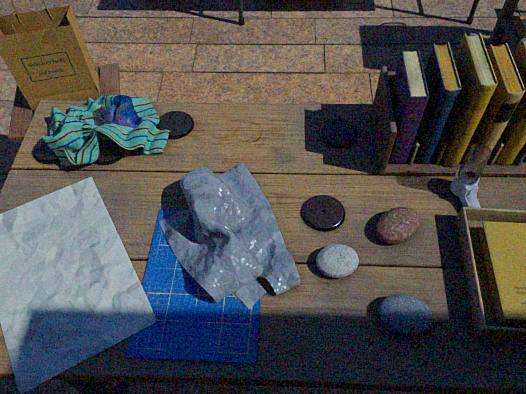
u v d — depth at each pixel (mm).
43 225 985
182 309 871
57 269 927
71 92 1591
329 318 858
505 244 892
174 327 853
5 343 848
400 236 917
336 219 966
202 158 1078
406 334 822
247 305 869
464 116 923
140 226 979
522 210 925
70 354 832
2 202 1022
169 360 823
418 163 1036
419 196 1004
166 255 935
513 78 889
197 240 948
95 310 876
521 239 897
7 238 969
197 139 1112
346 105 1162
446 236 948
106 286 903
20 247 957
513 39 2200
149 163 1074
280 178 1040
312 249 938
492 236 902
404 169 1030
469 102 898
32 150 1103
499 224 917
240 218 973
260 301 879
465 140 962
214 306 873
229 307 871
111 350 836
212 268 861
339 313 862
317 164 1060
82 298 890
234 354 823
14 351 838
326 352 824
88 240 962
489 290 875
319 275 906
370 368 807
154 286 899
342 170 1049
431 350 822
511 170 1021
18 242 963
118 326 857
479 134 983
